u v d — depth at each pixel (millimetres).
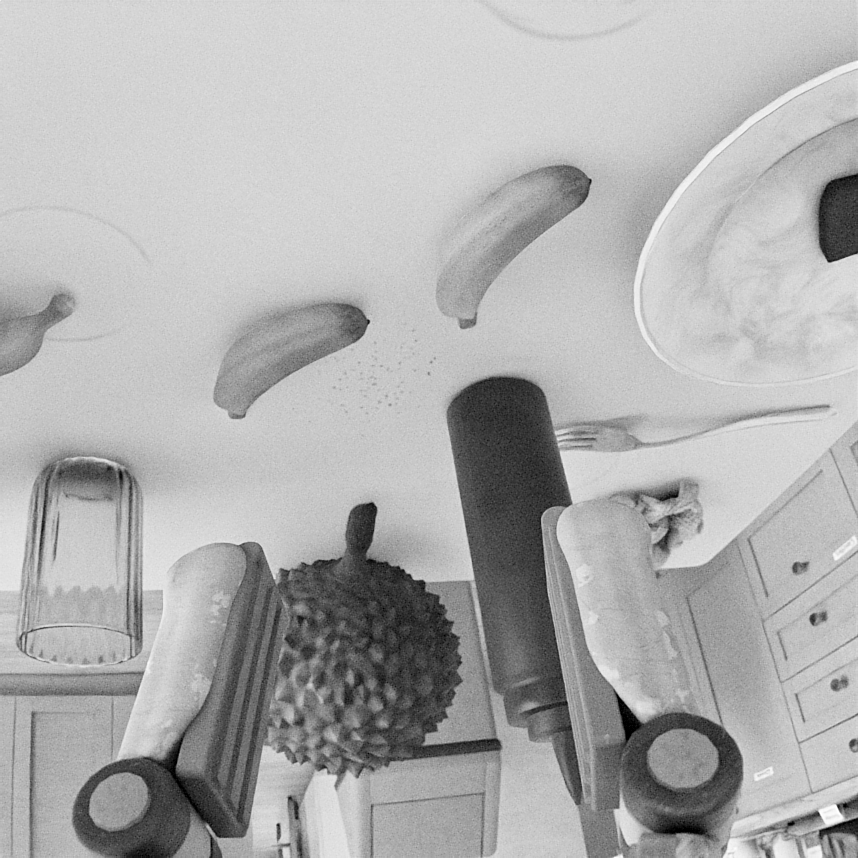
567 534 105
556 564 103
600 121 316
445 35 276
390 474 517
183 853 83
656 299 380
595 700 86
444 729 1911
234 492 510
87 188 307
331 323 367
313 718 506
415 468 515
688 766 76
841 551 1936
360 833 1837
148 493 497
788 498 2143
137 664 2952
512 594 382
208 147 301
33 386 399
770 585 2217
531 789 3503
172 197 318
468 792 1882
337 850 4329
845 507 1929
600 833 3339
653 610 94
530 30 279
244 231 338
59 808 2645
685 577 2627
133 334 379
